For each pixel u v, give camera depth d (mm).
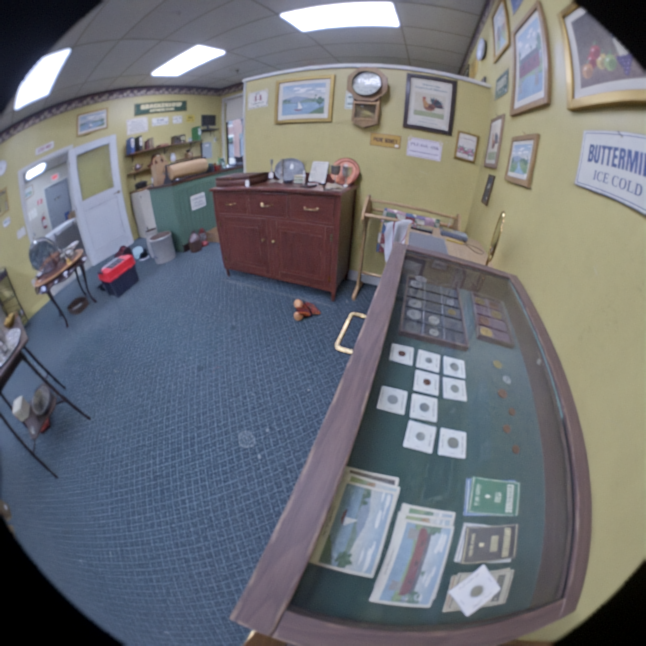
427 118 1284
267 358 1508
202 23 840
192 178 2398
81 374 1120
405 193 1706
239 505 799
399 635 72
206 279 2222
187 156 3573
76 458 654
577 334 358
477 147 1278
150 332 1578
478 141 1247
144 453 873
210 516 724
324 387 1369
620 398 185
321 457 248
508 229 853
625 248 209
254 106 1538
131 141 2207
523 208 705
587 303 335
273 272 2042
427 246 1010
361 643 67
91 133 1509
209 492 816
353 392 324
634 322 185
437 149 1413
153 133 2678
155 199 2355
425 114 1269
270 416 1192
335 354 1576
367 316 456
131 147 2270
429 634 66
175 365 1372
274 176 1900
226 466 939
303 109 1483
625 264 212
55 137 888
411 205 1748
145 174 2969
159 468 838
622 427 157
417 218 1696
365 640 71
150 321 1677
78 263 1449
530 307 531
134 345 1449
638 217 156
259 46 1799
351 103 1375
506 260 851
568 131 325
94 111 1296
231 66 2350
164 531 590
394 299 509
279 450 1047
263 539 690
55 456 567
